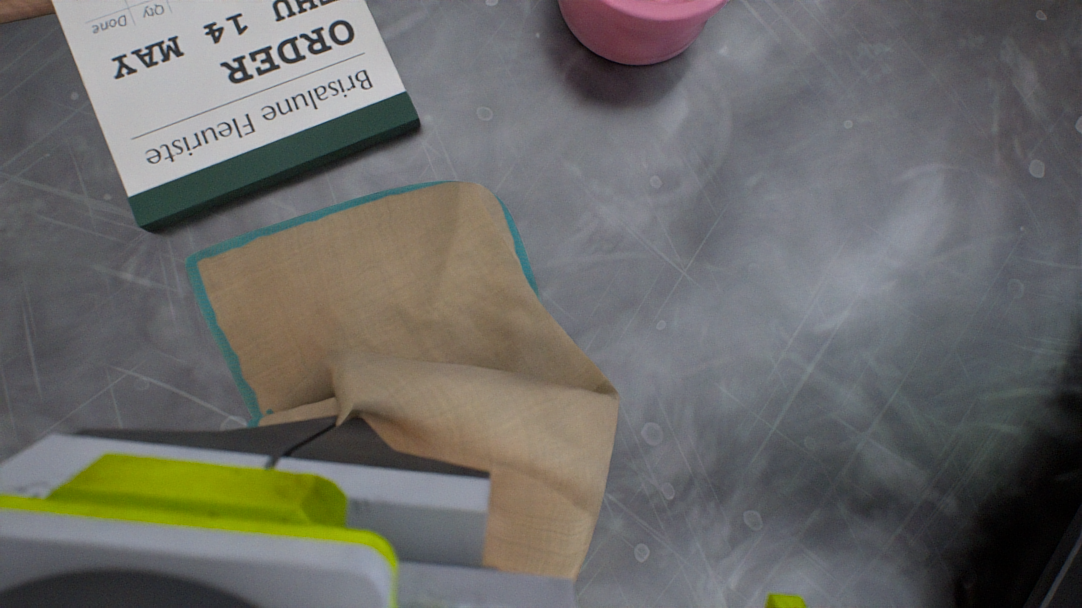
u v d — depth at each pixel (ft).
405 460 0.430
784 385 0.837
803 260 0.863
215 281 0.787
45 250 0.789
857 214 0.878
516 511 0.729
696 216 0.860
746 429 0.826
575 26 0.858
